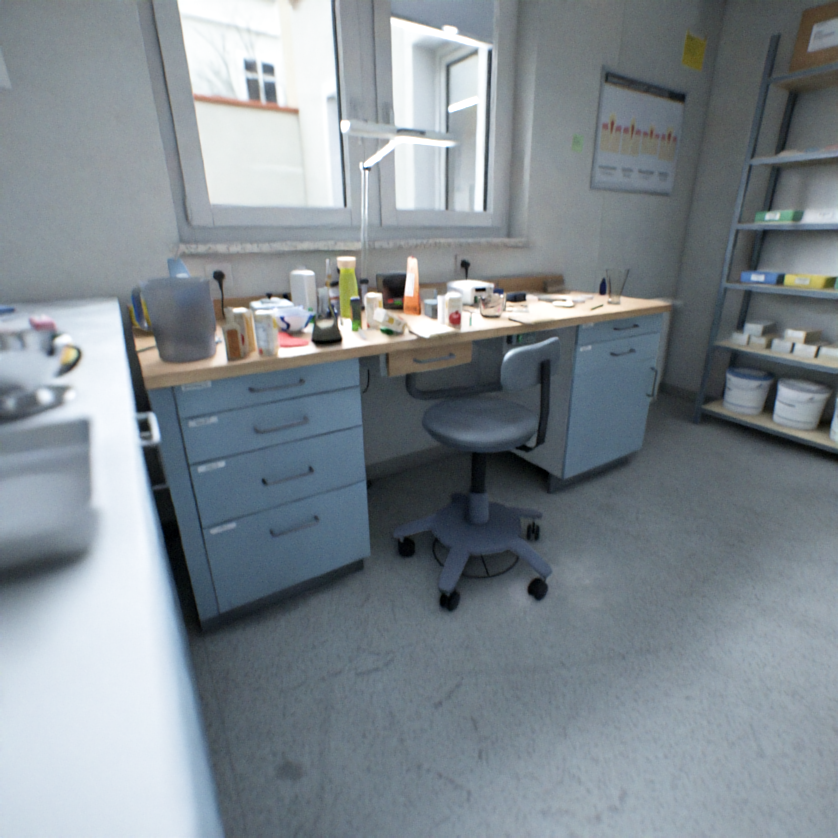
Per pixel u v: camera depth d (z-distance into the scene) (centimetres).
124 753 18.6
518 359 120.6
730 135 271.2
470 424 138.2
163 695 20.8
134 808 16.8
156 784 17.5
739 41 259.3
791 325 264.3
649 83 244.5
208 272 156.8
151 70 144.6
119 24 128.6
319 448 131.8
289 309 145.9
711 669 125.5
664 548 173.3
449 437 134.5
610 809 95.1
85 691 21.0
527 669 125.2
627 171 255.2
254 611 142.8
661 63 246.7
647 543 176.1
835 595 151.5
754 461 239.2
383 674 123.5
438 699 117.0
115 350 79.7
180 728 39.7
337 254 180.7
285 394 121.8
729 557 168.6
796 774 101.8
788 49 242.7
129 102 134.2
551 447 202.8
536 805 95.6
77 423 43.2
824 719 113.2
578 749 105.9
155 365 107.6
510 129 222.2
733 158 272.2
